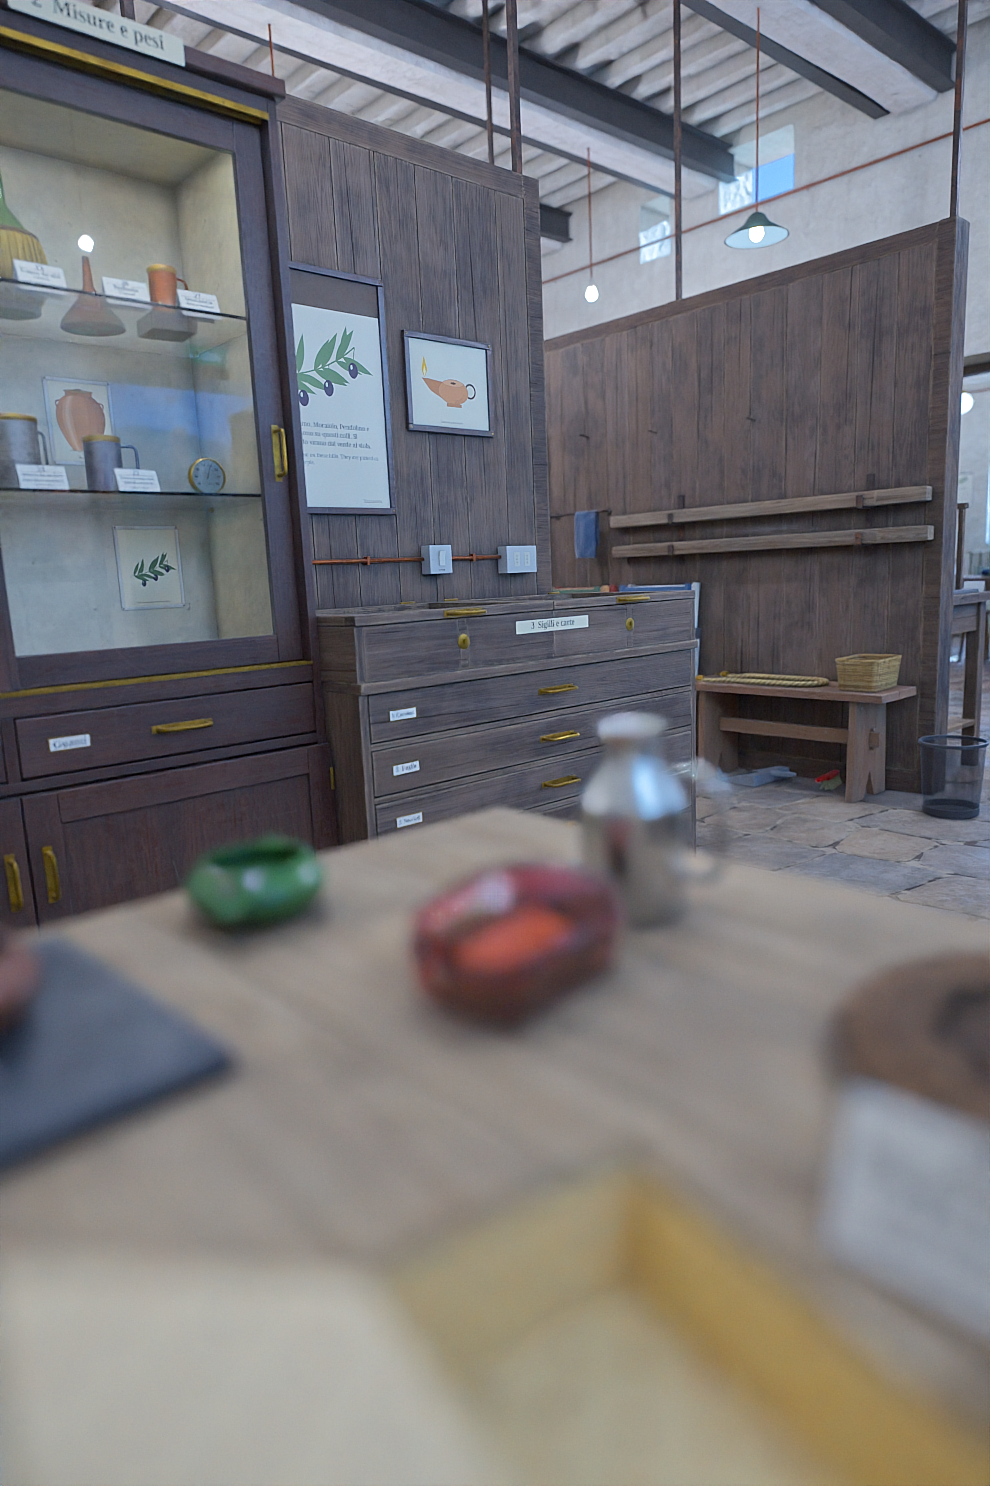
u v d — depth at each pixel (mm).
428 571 2798
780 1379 234
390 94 6149
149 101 1751
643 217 7659
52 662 1736
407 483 2758
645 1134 366
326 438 2551
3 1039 443
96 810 1766
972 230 5857
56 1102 386
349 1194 339
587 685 2477
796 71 5523
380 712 2036
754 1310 238
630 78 6147
